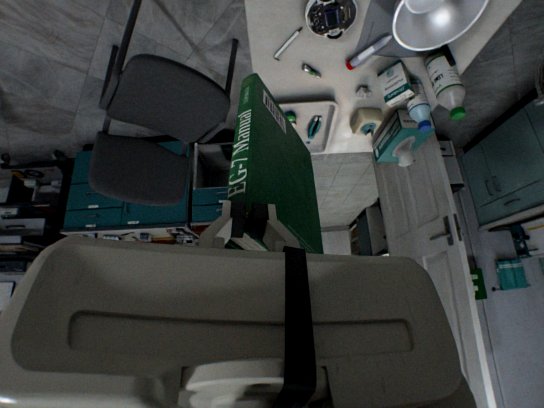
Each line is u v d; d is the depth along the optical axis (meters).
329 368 0.097
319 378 0.089
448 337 0.113
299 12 0.479
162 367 0.085
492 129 2.151
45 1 1.043
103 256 0.115
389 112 0.795
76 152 2.281
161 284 0.111
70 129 1.951
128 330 0.097
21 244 1.815
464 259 1.378
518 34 1.308
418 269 0.142
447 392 0.096
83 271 0.108
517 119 1.831
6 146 2.072
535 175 1.722
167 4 1.125
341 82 0.670
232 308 0.109
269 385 0.084
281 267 0.129
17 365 0.072
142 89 1.016
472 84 1.692
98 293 0.102
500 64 1.513
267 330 0.107
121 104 1.075
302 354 0.087
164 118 1.221
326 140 0.909
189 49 1.386
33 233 2.006
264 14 0.480
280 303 0.115
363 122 0.777
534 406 1.875
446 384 0.097
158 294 0.108
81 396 0.068
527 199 1.799
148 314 0.101
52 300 0.095
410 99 0.652
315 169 2.968
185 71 1.015
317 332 0.110
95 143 1.138
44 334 0.084
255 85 0.290
